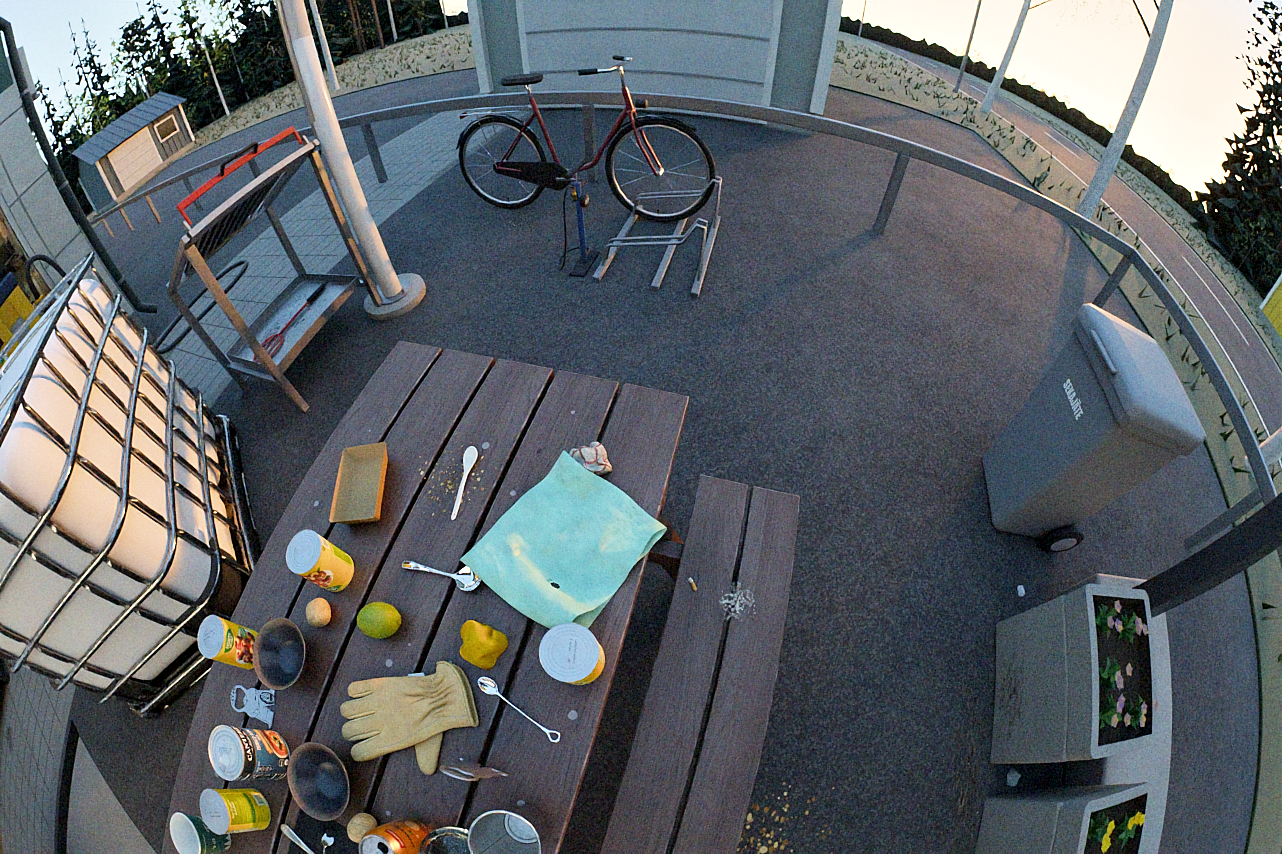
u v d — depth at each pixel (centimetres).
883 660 116.8
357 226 176.6
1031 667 91.7
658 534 69.8
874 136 218.5
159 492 85.9
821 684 114.2
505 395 86.8
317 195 341.0
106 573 59.1
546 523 70.6
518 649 59.1
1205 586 60.5
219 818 28.5
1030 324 219.7
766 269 233.9
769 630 86.5
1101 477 94.2
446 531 69.6
